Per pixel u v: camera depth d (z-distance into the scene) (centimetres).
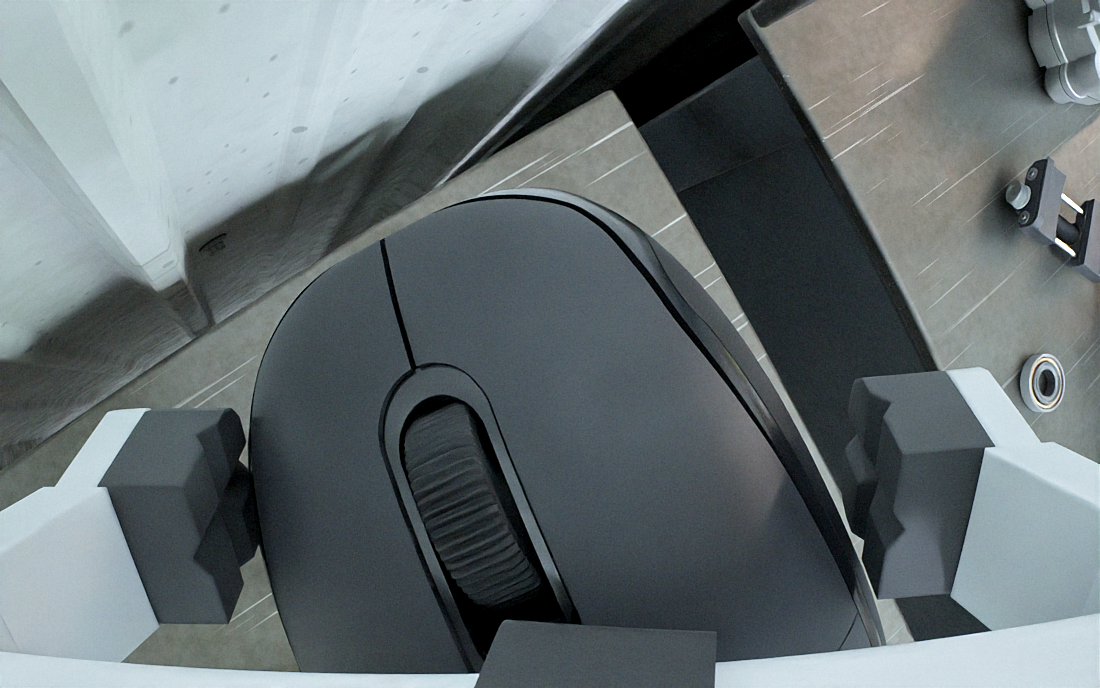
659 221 44.2
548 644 5.2
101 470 8.7
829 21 43.1
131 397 36.9
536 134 42.6
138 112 22.7
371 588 8.3
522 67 50.7
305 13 24.3
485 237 9.2
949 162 45.0
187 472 8.6
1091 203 45.9
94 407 36.5
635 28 67.4
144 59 20.1
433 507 8.0
